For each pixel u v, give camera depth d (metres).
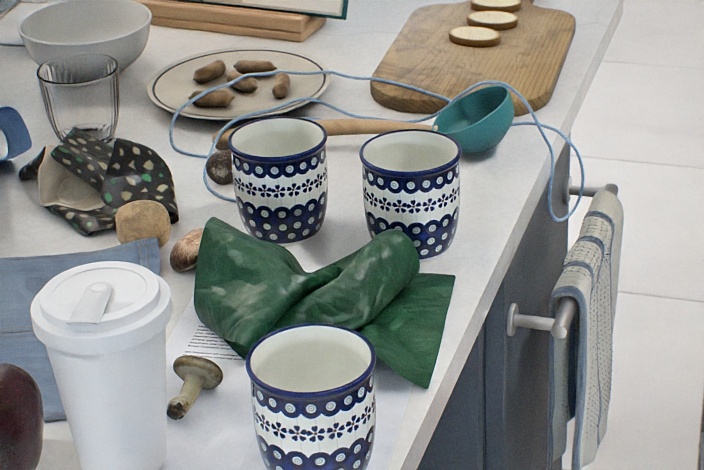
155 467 1.071
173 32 1.857
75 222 1.403
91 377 1.008
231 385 1.172
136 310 0.997
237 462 1.085
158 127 1.609
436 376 1.171
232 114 1.607
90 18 1.787
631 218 3.312
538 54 1.694
